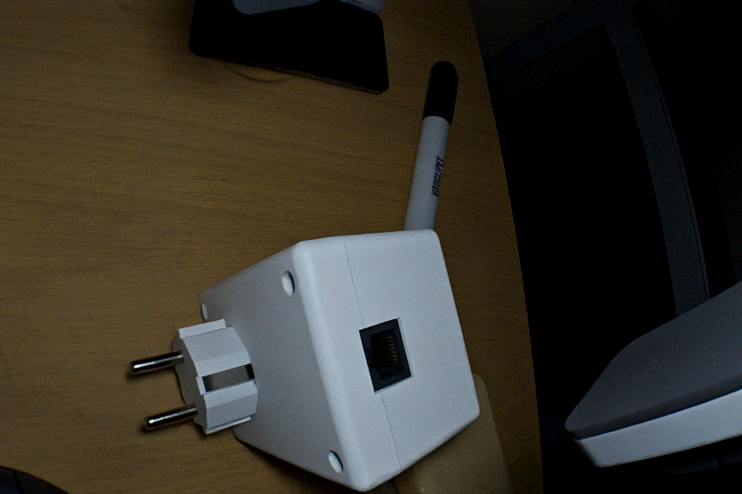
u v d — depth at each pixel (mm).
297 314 109
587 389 1690
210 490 163
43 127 150
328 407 105
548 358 574
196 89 196
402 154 264
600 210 746
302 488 186
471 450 195
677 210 341
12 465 118
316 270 107
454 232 276
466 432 195
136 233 169
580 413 54
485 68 522
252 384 139
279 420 130
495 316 282
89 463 137
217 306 157
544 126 786
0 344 127
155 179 178
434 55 303
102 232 160
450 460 186
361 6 255
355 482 102
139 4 184
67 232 151
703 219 342
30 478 117
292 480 185
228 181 198
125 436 148
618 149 937
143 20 185
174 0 196
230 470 170
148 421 128
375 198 246
